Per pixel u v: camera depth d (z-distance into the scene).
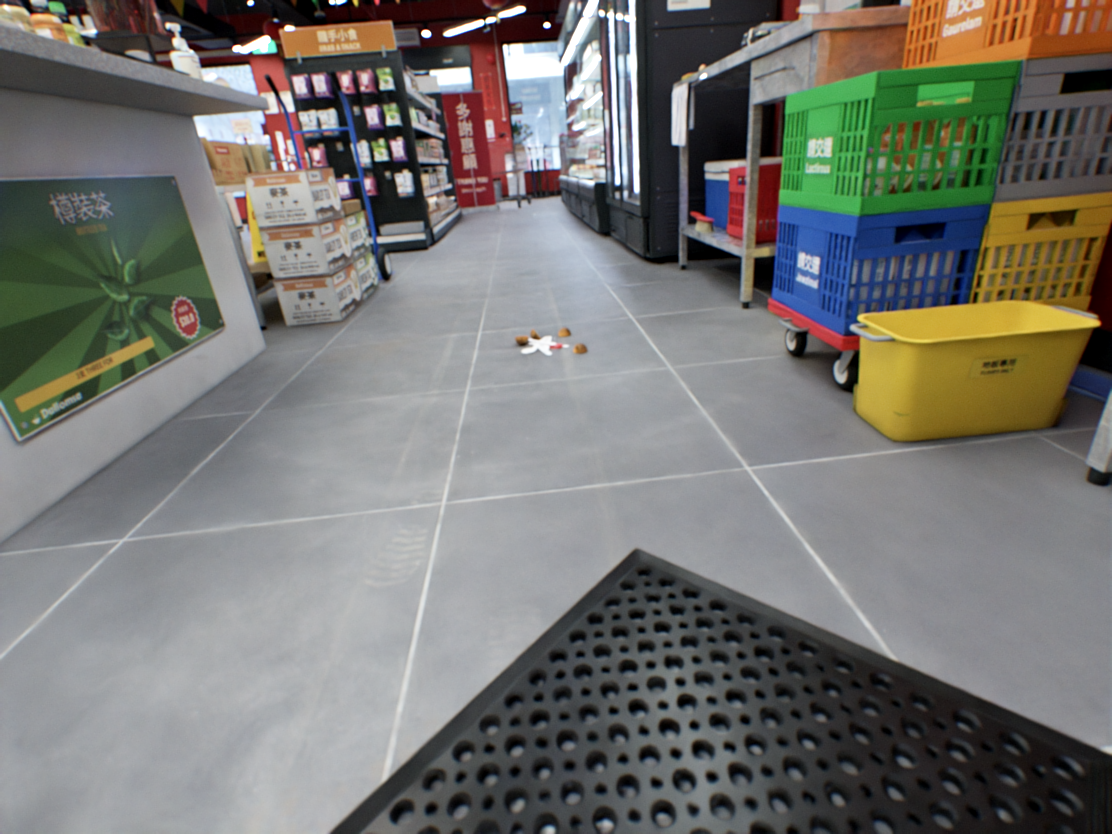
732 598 0.786
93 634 0.842
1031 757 0.555
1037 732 0.581
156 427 1.567
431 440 1.361
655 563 0.868
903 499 0.989
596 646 0.725
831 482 1.056
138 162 1.612
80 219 1.367
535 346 1.971
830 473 1.085
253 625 0.832
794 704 0.627
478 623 0.800
